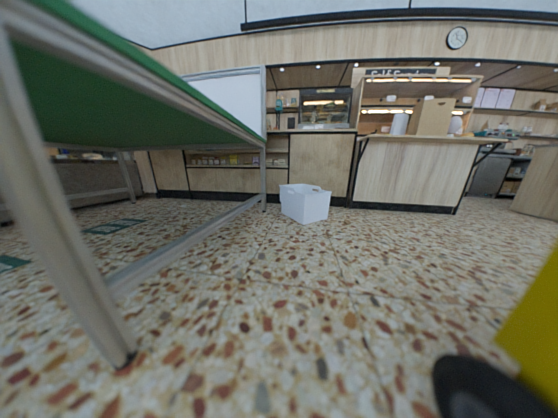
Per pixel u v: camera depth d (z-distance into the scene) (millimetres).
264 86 1128
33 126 173
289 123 1510
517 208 1662
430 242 899
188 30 2548
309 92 1529
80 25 194
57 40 181
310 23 2010
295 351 348
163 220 1201
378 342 365
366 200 1593
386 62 2221
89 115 562
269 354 341
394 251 794
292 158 1592
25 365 287
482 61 1963
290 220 1252
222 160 1781
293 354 342
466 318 419
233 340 368
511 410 146
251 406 259
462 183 1385
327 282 570
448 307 458
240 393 276
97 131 818
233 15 2290
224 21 2394
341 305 472
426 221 1288
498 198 2749
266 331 392
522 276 589
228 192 1838
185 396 268
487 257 736
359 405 260
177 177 1887
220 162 1901
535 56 1818
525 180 1594
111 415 236
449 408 213
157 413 244
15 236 865
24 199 172
